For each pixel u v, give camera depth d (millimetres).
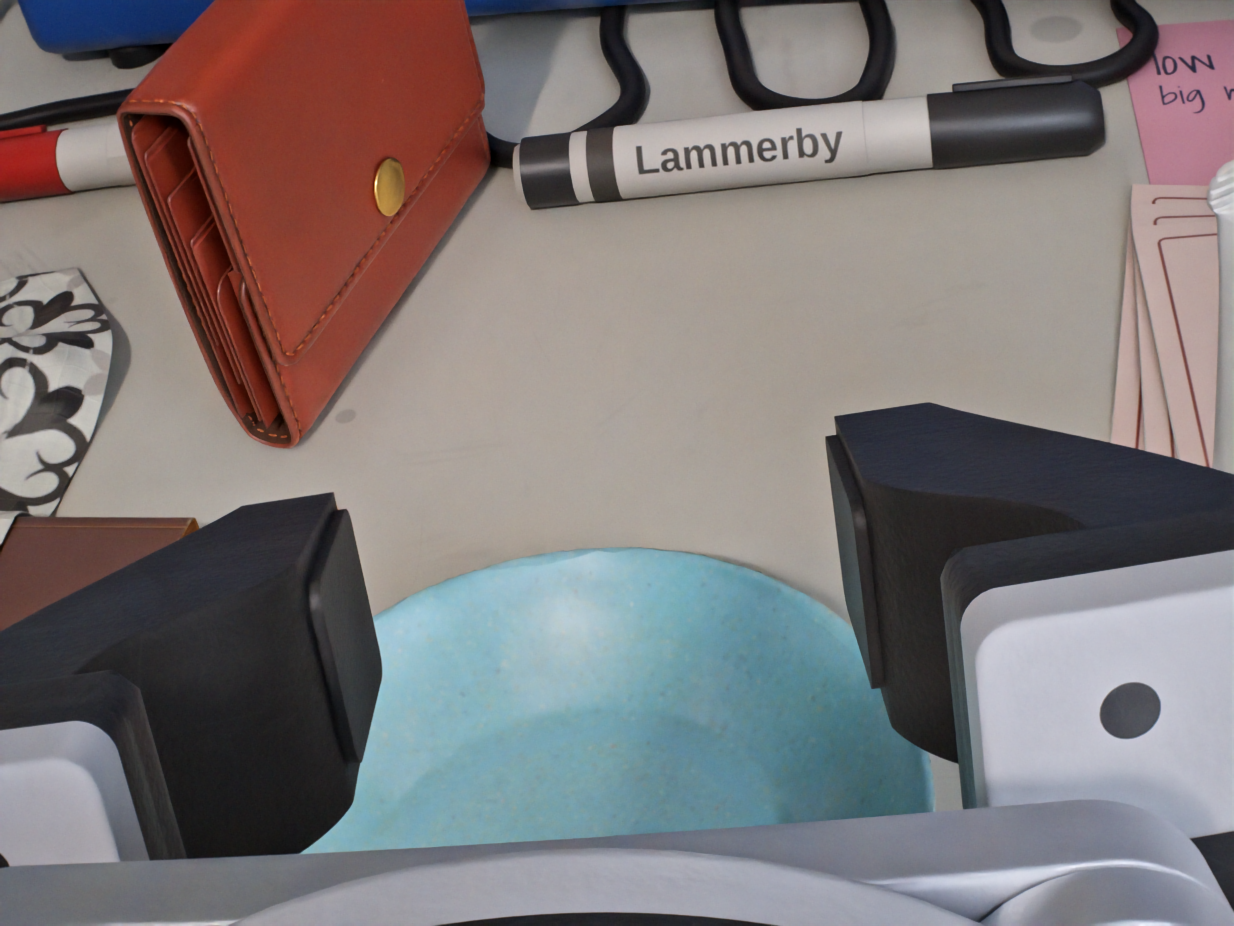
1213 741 88
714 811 312
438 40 428
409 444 402
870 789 299
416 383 416
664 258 434
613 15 509
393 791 325
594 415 398
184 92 351
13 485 410
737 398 394
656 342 412
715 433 387
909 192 437
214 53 359
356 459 401
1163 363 374
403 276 435
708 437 387
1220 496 124
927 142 432
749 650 325
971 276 410
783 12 508
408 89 419
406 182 423
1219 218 229
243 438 413
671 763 321
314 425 412
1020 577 90
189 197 372
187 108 349
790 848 73
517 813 319
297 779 144
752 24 506
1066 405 375
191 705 136
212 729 137
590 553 337
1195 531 92
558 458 390
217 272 382
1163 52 462
